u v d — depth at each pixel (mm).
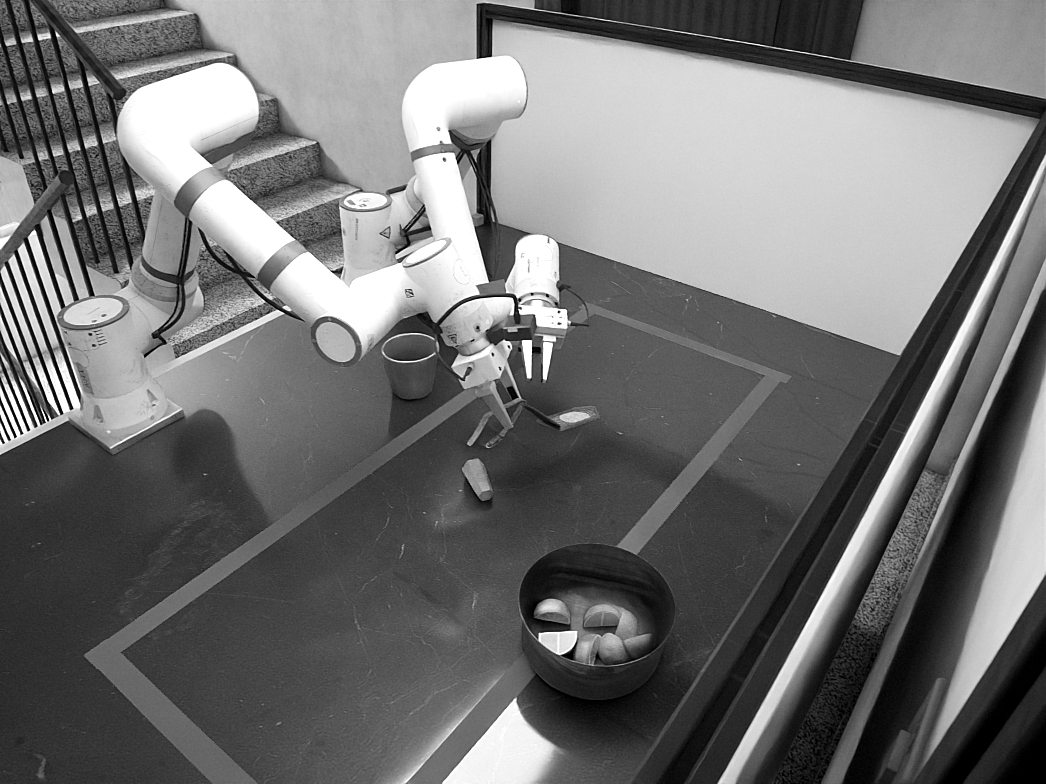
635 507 1272
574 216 2043
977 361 2351
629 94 1790
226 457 1345
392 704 967
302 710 955
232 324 2998
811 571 403
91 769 878
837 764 1273
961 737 237
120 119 1038
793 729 713
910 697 601
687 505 1279
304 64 3528
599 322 1764
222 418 1436
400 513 1246
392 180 3530
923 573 1363
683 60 1677
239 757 900
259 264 1049
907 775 392
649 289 1904
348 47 3318
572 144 1945
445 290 1094
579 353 1654
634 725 952
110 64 3573
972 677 357
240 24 3664
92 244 2929
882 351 1698
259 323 1727
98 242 3004
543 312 1331
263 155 3541
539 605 1056
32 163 2945
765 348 1693
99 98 3327
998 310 2247
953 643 487
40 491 1259
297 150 3630
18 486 1267
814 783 1610
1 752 888
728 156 1716
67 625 1043
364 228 1693
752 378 1594
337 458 1352
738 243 1798
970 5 1946
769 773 632
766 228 1740
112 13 3747
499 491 1295
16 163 2942
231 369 1569
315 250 3494
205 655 1015
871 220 1592
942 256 1539
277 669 1002
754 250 1782
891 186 1538
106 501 1246
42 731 913
